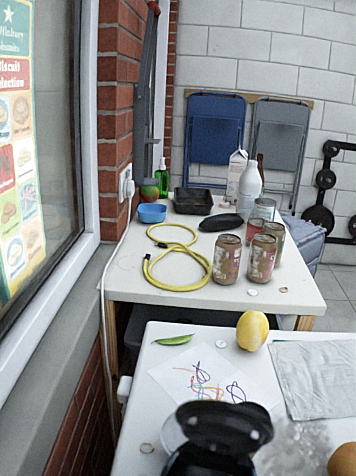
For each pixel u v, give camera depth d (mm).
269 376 620
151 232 1085
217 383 600
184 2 2095
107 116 849
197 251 980
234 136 2407
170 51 2183
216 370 632
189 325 756
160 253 958
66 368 565
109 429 1016
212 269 830
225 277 806
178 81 2339
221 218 1106
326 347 689
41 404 477
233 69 2270
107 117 850
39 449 439
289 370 629
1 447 395
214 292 793
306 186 2580
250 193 1143
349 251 2773
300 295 792
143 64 979
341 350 679
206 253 971
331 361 649
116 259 914
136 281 820
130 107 1025
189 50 2239
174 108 2423
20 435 419
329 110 2319
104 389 934
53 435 498
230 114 2354
